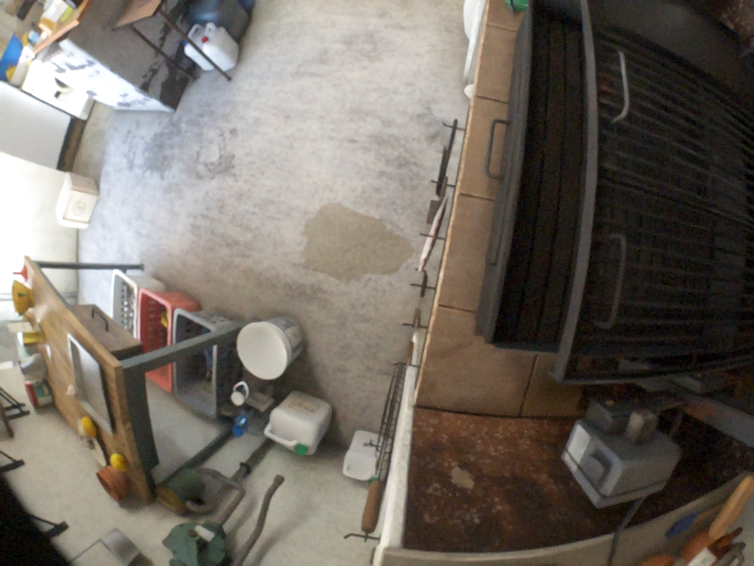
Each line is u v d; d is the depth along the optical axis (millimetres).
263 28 1463
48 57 520
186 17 1191
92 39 616
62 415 317
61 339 377
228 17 1275
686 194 279
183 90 1402
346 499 775
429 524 222
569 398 541
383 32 1439
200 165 1333
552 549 166
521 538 195
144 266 1247
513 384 548
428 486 299
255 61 1424
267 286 1246
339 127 1356
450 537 201
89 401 350
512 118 565
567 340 257
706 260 266
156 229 1280
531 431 476
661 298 465
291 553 424
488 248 576
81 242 1257
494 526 221
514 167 503
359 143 1343
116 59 817
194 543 240
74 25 451
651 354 251
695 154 286
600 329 460
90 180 1277
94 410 346
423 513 242
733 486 148
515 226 488
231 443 862
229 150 1344
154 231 1278
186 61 1341
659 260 477
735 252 266
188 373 1000
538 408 539
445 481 315
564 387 545
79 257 1239
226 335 942
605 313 464
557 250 481
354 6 1473
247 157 1337
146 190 1314
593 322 258
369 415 1159
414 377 697
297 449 848
